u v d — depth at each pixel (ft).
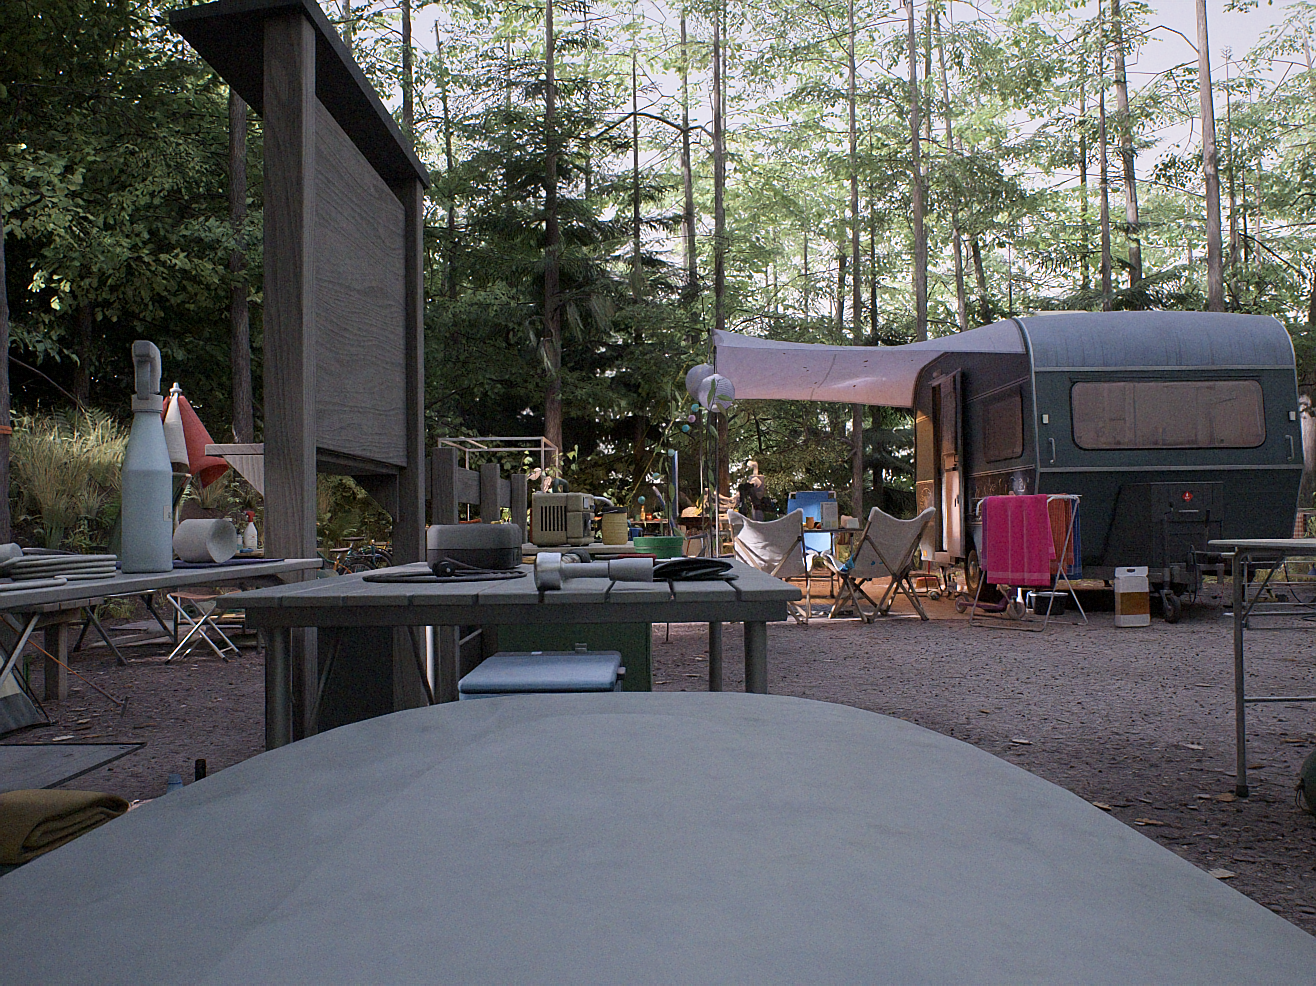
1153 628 23.360
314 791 1.596
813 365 33.826
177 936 1.003
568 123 56.819
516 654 9.635
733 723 2.013
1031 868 1.216
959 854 1.243
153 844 1.386
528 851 1.225
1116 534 26.309
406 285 8.727
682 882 1.112
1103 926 1.040
